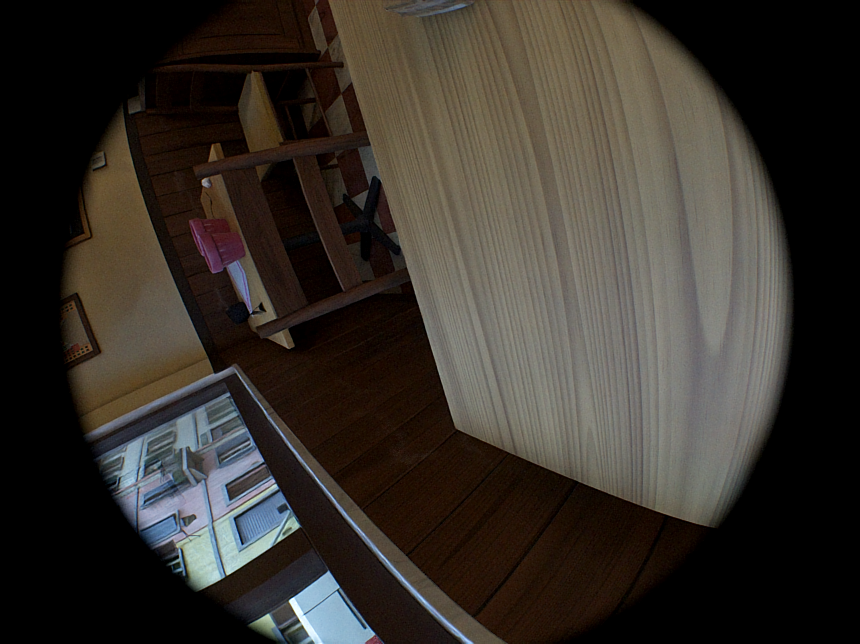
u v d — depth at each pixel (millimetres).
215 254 1008
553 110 208
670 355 211
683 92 149
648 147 176
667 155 170
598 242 222
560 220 237
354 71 339
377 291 748
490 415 394
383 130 343
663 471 243
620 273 218
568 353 276
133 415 1127
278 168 1839
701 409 205
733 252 162
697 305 187
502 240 283
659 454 241
